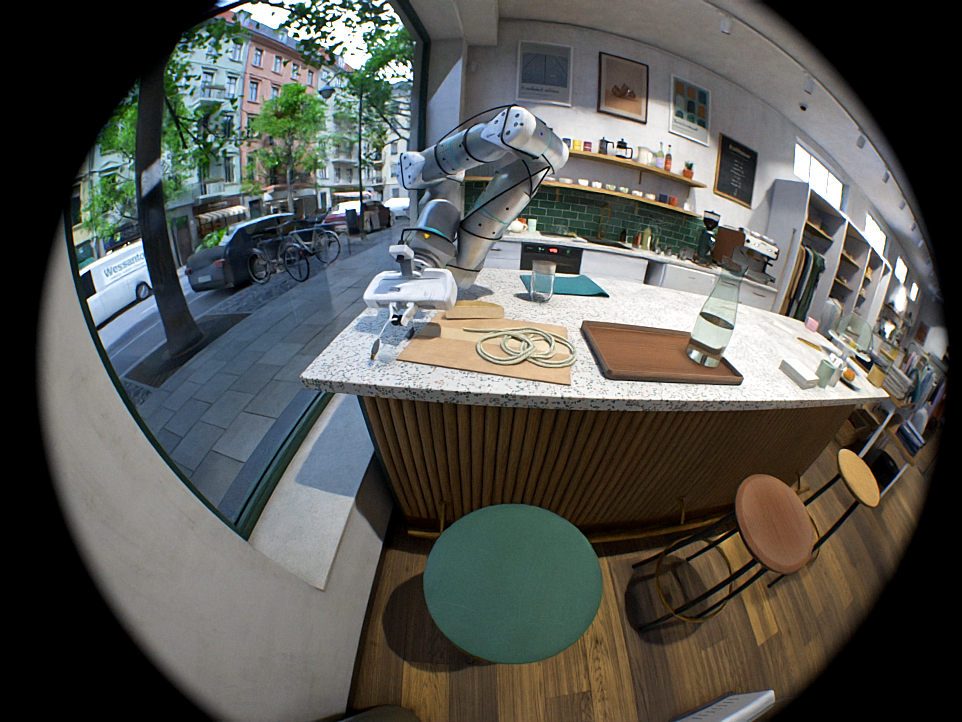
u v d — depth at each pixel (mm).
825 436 758
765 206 1975
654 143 1891
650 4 670
